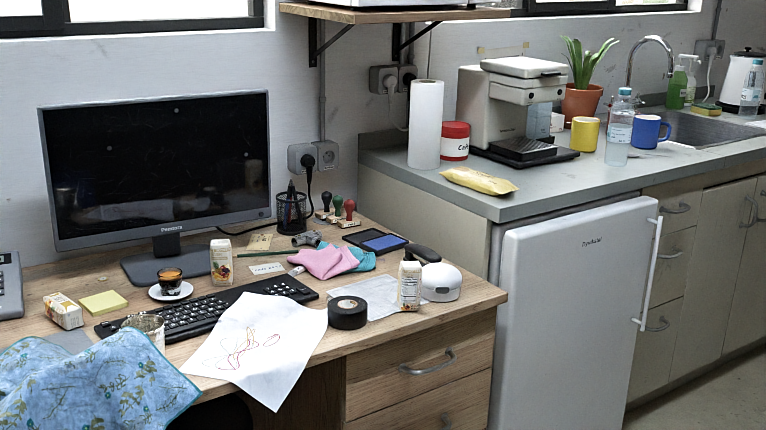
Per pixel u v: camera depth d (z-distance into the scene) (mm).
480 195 1801
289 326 1486
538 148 2055
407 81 2148
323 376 1560
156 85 1798
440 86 1936
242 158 1748
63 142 1531
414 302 1551
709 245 2358
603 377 2100
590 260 1900
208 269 1712
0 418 1103
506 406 1876
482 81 2064
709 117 2731
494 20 2375
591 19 2616
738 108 2801
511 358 1830
